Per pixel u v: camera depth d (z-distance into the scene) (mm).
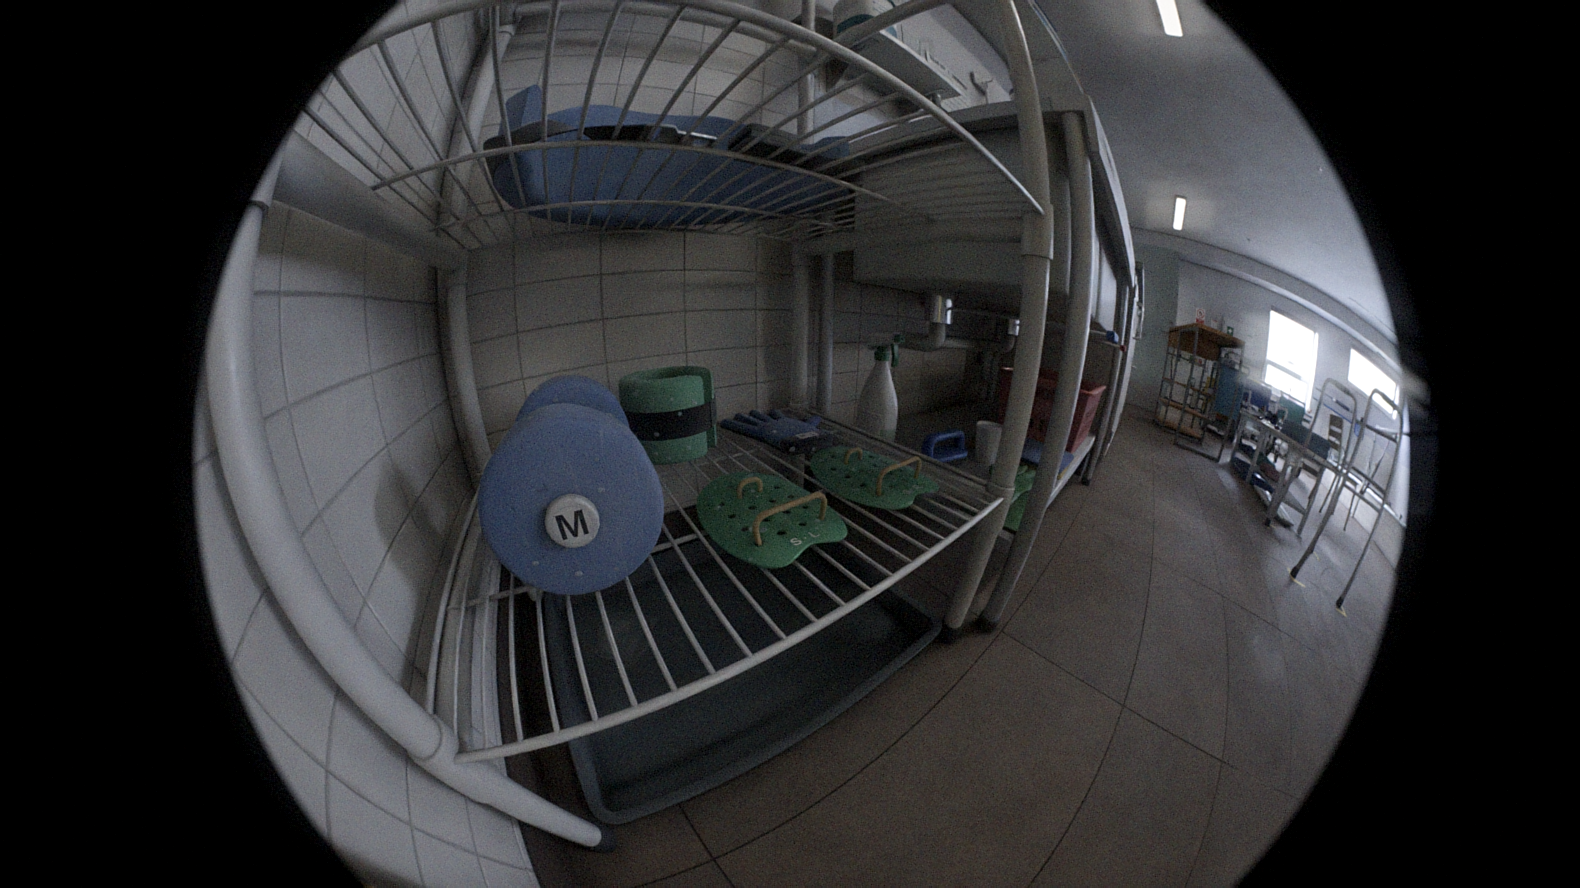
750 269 642
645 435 449
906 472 454
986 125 322
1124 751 251
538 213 278
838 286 784
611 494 230
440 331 335
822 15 407
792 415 757
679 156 399
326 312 71
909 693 448
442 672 137
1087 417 819
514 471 182
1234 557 542
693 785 276
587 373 530
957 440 737
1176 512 855
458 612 196
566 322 476
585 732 140
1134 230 3266
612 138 165
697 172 420
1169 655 371
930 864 200
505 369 434
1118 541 751
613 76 307
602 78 298
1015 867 162
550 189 261
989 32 627
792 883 192
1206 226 1800
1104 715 325
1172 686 308
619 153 342
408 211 163
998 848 196
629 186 381
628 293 523
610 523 236
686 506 745
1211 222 1629
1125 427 1978
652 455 463
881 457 505
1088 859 124
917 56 425
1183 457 1442
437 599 229
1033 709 380
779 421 608
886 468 390
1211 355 1511
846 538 830
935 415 1116
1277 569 387
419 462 260
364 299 125
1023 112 219
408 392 241
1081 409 733
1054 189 312
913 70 483
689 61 361
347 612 80
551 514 200
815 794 307
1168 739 223
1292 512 629
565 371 505
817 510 367
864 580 657
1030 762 300
